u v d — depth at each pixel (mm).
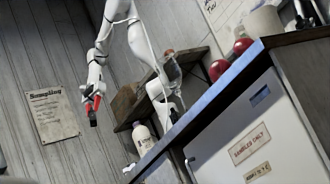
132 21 2462
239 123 1693
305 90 1508
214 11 2484
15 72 2985
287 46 1562
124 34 3138
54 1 3356
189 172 1863
